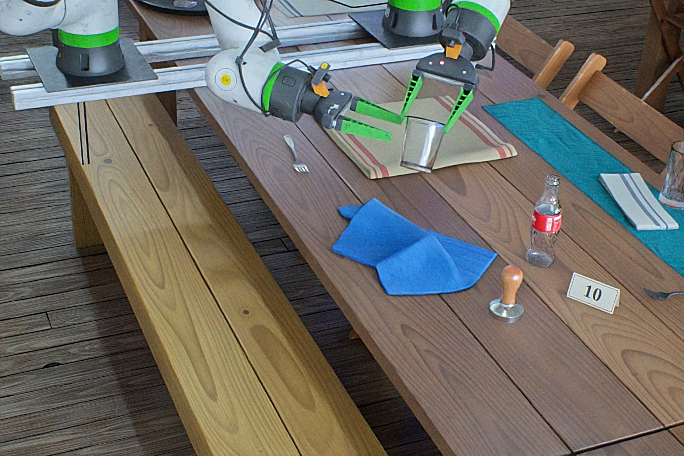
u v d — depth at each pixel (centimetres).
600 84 273.7
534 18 530.0
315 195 218.6
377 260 198.6
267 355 224.5
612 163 236.6
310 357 224.7
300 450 201.3
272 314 236.7
